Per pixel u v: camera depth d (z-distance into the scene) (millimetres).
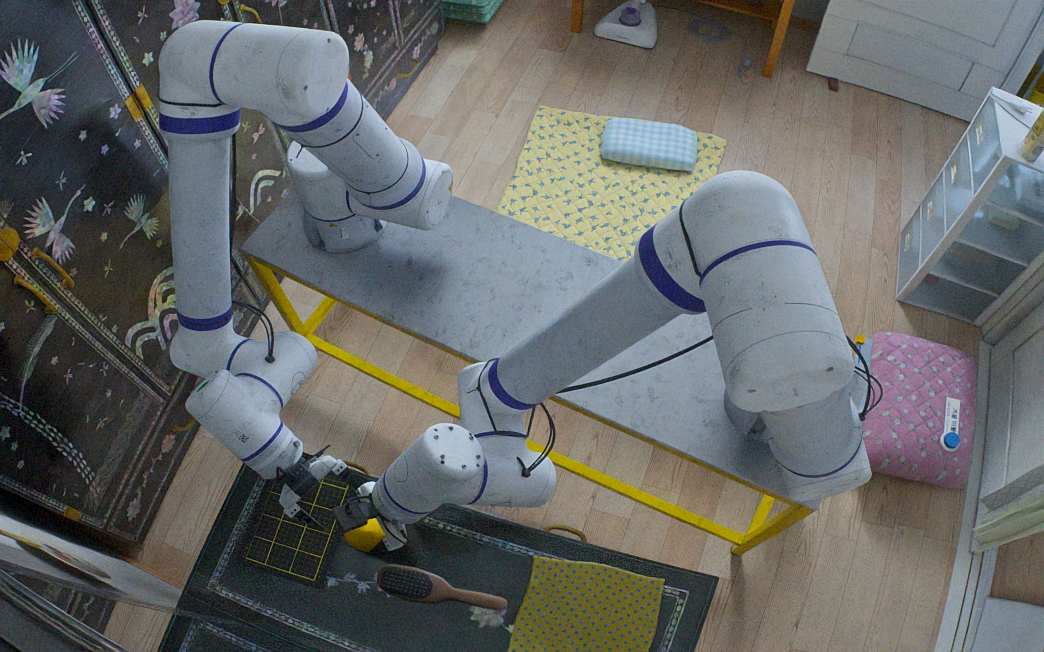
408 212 1486
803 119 2783
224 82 913
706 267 766
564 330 1002
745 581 1908
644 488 2058
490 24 3092
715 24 3089
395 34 2486
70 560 1077
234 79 906
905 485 2023
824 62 2842
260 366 1198
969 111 2745
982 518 1778
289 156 1498
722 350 733
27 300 1261
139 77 1368
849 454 1091
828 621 1831
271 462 1151
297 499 1213
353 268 1687
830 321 689
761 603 1873
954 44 2468
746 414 1432
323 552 1291
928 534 1939
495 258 1693
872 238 2483
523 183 2584
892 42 2616
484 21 2958
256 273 1827
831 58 2807
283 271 1703
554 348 1022
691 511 2019
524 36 3042
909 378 2002
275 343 1247
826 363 663
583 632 1214
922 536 1937
